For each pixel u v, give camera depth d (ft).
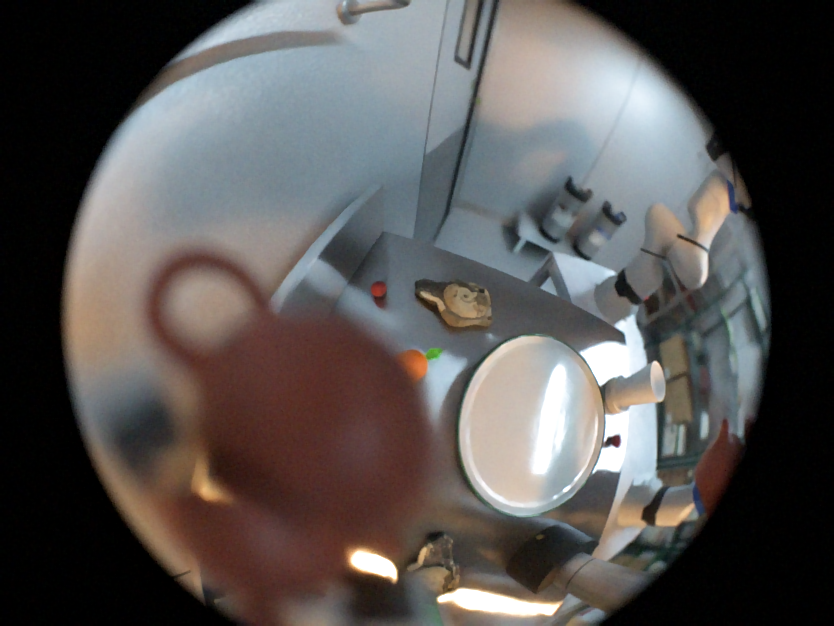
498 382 0.857
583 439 0.740
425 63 0.713
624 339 1.078
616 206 3.667
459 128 3.000
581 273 1.904
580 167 3.459
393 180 1.286
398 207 1.620
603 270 2.024
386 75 0.559
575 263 1.966
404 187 1.547
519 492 0.633
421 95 0.955
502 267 5.100
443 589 0.377
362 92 0.532
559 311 1.107
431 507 0.621
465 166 4.887
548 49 1.198
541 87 2.215
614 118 1.821
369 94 0.574
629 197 3.201
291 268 0.718
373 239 1.146
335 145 0.613
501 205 5.533
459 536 0.556
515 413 0.799
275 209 0.518
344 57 0.320
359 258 1.066
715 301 1.523
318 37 0.178
